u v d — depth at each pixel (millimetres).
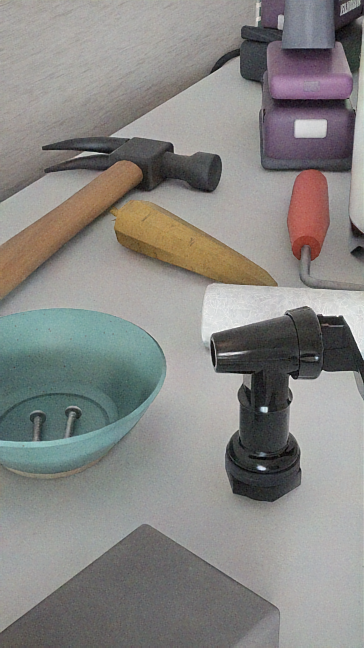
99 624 327
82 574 347
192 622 327
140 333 456
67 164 726
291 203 626
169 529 400
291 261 601
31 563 385
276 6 873
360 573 377
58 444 386
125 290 573
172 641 321
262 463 396
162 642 320
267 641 332
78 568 382
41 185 711
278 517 405
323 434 452
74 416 445
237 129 804
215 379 492
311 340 370
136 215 596
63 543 394
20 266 564
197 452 442
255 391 382
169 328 535
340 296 493
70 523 404
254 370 376
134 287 576
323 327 376
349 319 485
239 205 674
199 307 555
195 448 445
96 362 470
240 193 692
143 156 687
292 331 373
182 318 544
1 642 322
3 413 457
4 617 361
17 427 448
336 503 411
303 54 738
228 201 680
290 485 407
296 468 405
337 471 429
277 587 371
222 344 372
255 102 862
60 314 475
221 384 488
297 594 368
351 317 485
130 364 457
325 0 713
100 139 718
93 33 818
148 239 591
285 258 604
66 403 463
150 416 466
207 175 679
